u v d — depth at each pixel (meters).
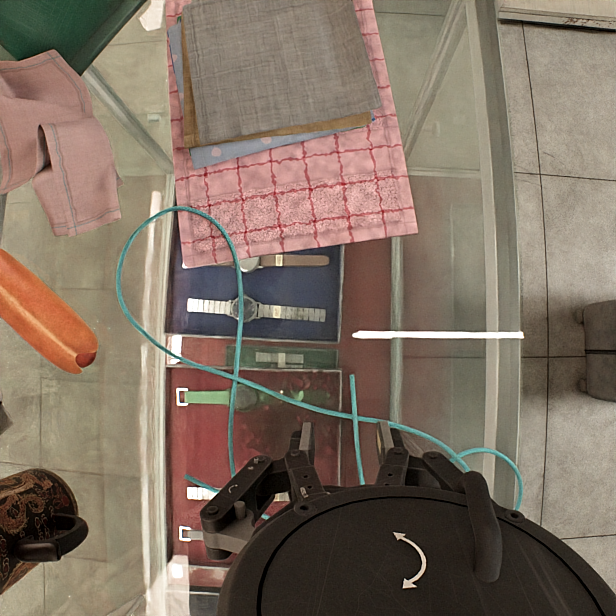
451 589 0.056
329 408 0.349
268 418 0.349
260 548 0.062
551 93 1.377
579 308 1.312
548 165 1.355
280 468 0.230
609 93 1.374
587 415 1.282
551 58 1.389
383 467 0.209
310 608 0.052
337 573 0.058
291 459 0.230
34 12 0.312
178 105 0.370
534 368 1.300
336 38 0.353
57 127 0.333
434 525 0.070
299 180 0.362
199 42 0.358
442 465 0.216
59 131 0.334
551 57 1.389
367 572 0.059
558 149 1.359
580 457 1.271
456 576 0.058
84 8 0.348
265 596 0.053
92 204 0.365
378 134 0.364
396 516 0.072
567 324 1.309
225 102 0.352
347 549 0.063
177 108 0.370
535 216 1.341
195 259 0.358
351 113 0.346
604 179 1.347
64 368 0.334
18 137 0.366
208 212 0.361
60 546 0.262
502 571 0.059
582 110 1.370
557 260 1.327
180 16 0.375
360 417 0.344
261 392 0.351
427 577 0.058
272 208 0.360
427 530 0.068
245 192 0.362
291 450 0.239
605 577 1.233
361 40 0.341
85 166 0.360
